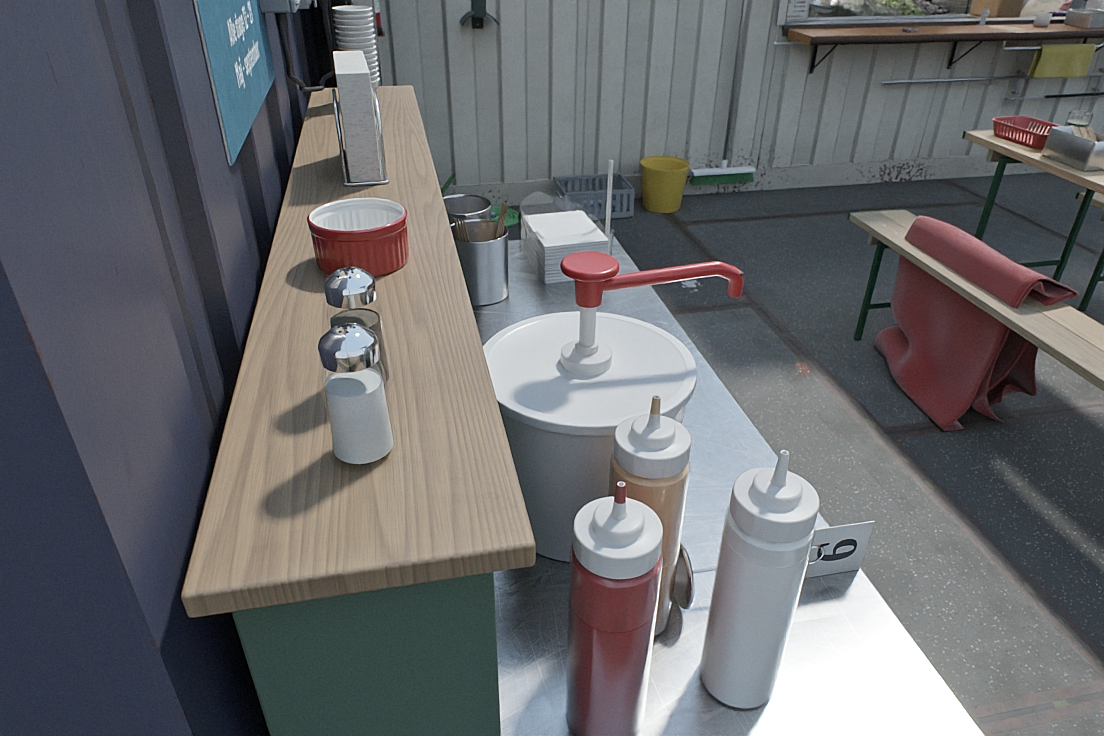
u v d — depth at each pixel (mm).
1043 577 2036
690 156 4536
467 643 482
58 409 306
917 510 2256
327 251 677
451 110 4110
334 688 478
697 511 896
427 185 914
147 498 392
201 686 447
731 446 1004
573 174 4450
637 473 635
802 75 4423
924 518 2227
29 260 293
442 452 474
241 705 530
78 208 344
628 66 4203
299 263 716
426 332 605
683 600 755
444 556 400
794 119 4554
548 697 685
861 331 3104
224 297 634
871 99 4593
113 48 470
